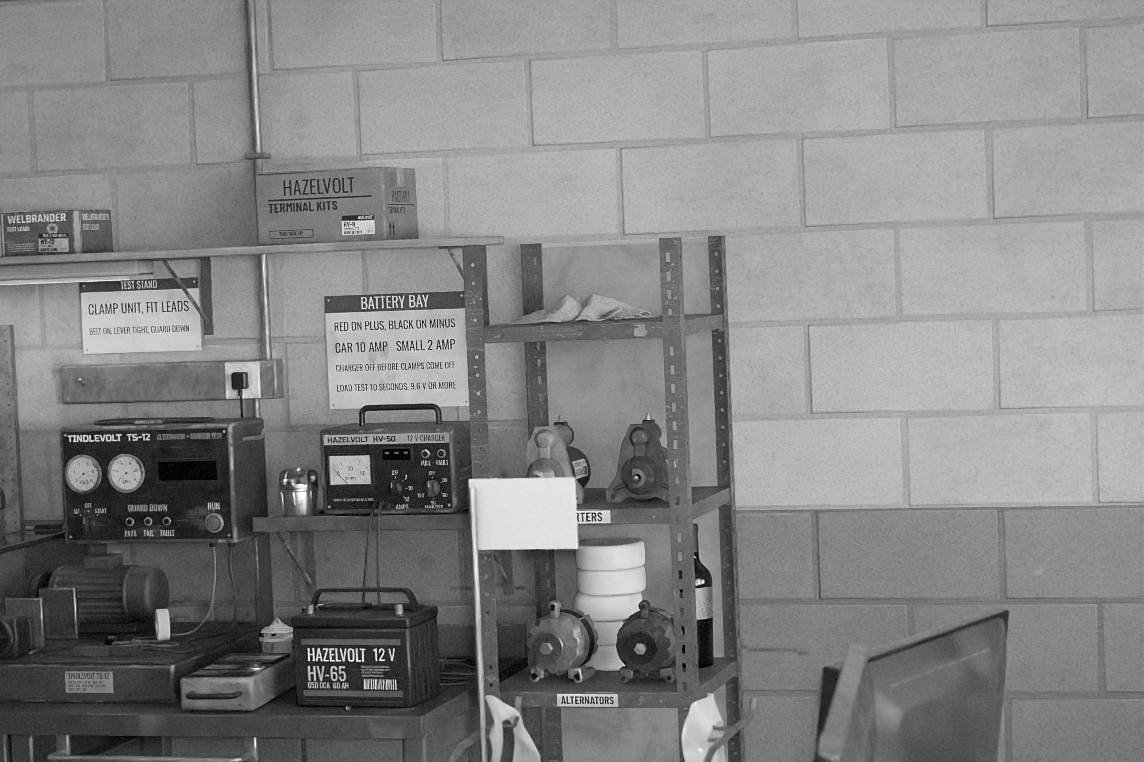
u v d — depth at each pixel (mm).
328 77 6035
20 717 5503
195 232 6145
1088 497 5636
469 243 5697
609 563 5706
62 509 6279
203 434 5882
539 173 5916
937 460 5716
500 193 5943
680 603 5403
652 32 5827
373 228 5742
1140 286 5579
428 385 6008
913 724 2872
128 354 6210
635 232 5864
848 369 5755
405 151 5996
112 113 6183
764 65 5765
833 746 2190
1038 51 5606
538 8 5893
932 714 2912
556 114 5896
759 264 5795
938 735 2934
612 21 5851
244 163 6104
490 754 5532
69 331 6247
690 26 5804
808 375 5782
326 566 6109
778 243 5781
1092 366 5615
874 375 5741
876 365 5739
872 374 5742
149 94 6155
